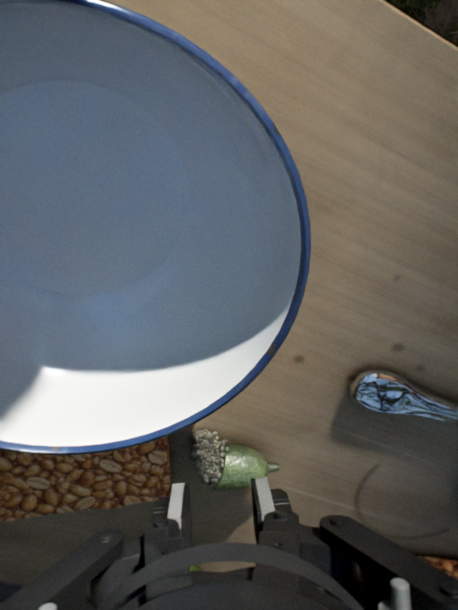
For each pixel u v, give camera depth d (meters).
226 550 0.144
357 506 0.361
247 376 0.225
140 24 0.158
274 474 0.340
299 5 0.216
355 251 0.270
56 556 0.354
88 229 0.247
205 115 0.215
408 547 0.386
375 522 0.371
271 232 0.225
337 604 0.171
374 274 0.278
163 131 0.230
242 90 0.169
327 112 0.237
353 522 0.216
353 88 0.233
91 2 0.155
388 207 0.261
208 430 0.317
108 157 0.233
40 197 0.238
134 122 0.227
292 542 0.193
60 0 0.154
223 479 0.307
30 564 0.354
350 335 0.295
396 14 0.222
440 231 0.270
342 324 0.291
